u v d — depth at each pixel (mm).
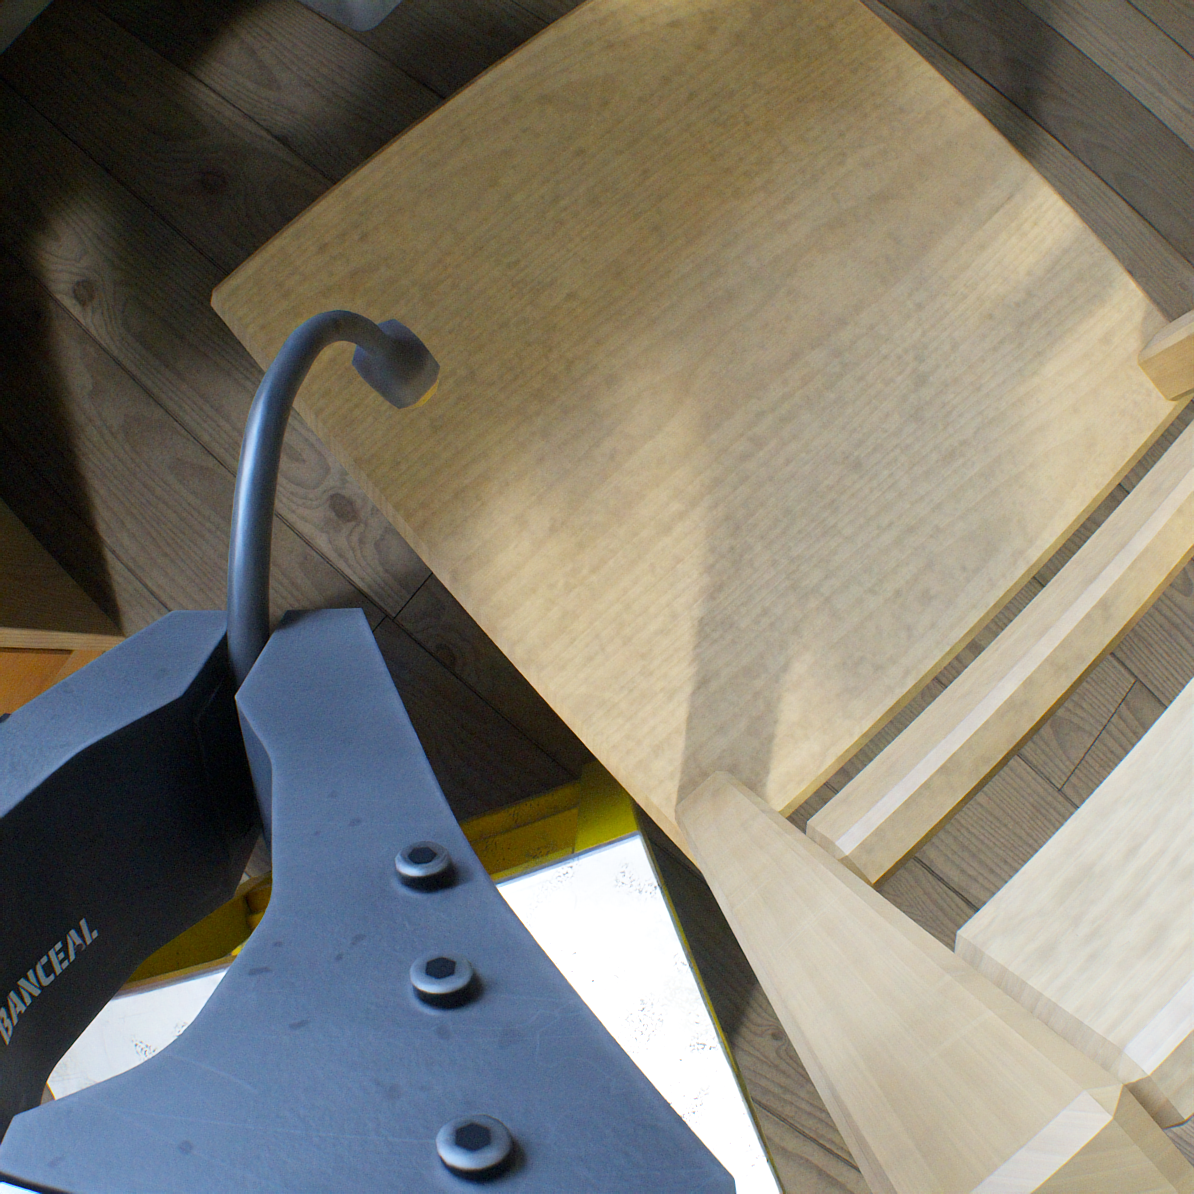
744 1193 468
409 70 1008
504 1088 54
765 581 512
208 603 959
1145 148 1018
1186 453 324
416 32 1013
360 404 516
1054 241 531
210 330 981
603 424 517
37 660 802
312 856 74
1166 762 173
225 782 106
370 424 516
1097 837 173
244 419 974
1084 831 179
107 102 1003
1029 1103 111
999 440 520
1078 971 141
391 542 967
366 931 66
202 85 1006
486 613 509
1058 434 521
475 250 524
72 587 935
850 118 534
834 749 506
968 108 537
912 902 946
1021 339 525
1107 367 525
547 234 525
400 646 959
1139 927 137
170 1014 471
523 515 513
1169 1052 111
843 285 526
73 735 89
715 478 516
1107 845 167
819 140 533
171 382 977
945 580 514
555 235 525
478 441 516
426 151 528
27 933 78
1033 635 309
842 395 521
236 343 981
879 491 517
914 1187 113
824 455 518
